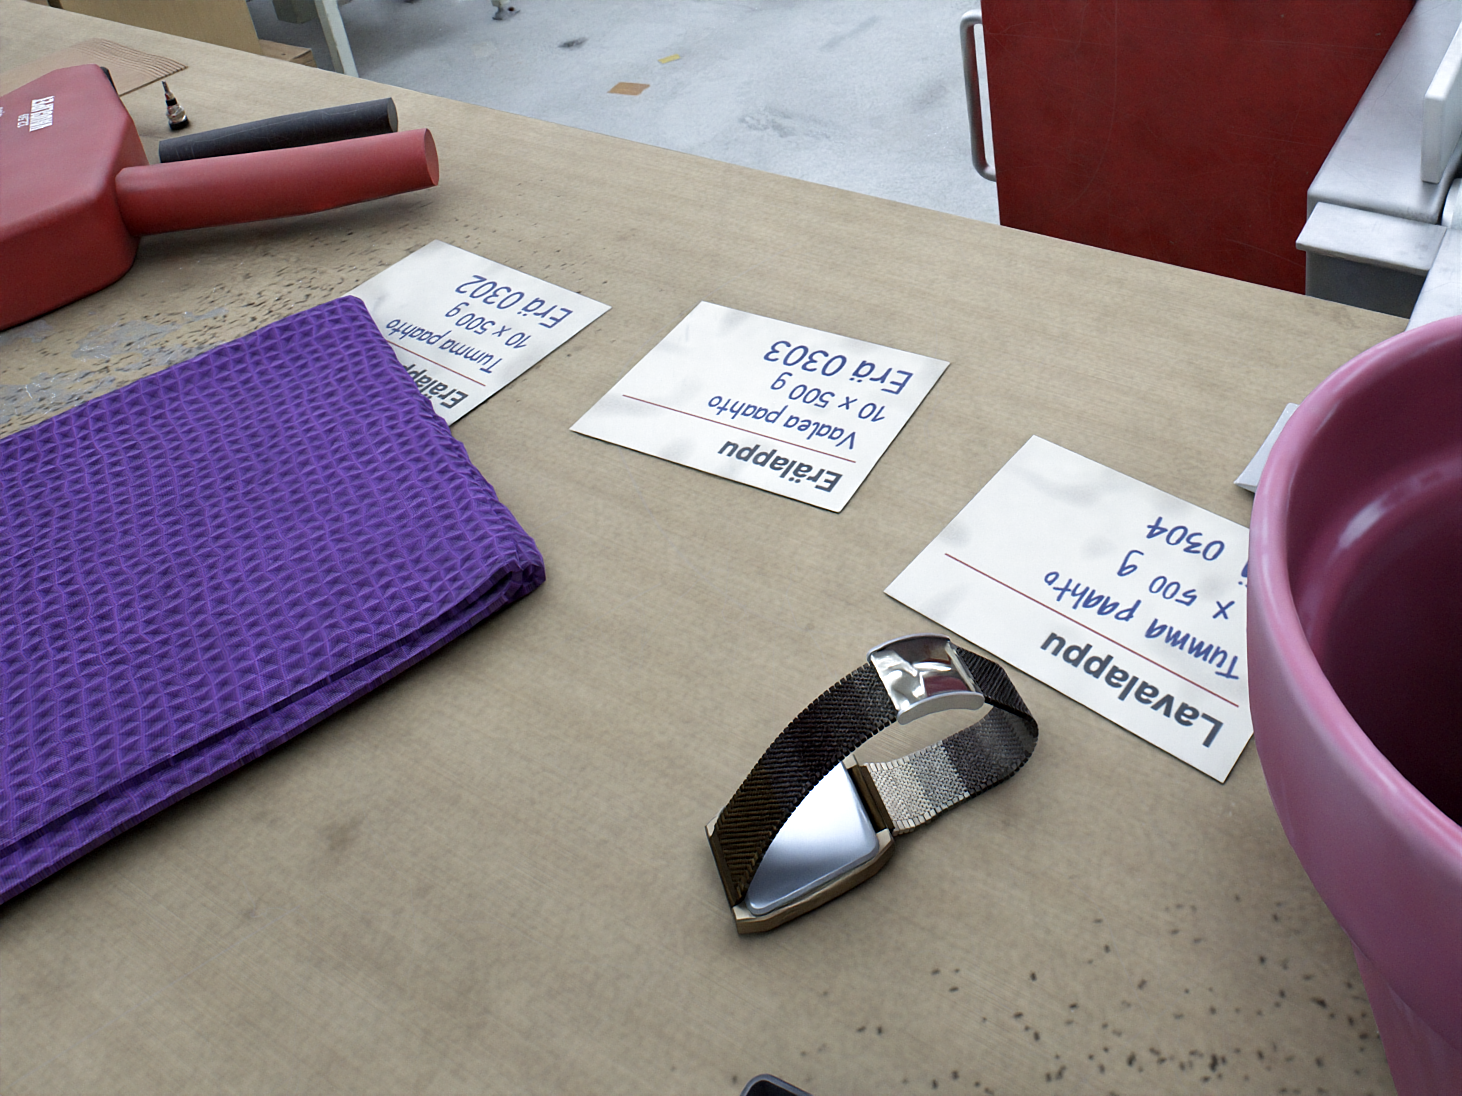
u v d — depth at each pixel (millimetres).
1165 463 418
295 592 381
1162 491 406
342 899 311
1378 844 183
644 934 298
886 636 366
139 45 790
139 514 415
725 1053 275
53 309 540
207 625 373
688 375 473
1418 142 559
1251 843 306
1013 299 500
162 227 568
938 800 320
